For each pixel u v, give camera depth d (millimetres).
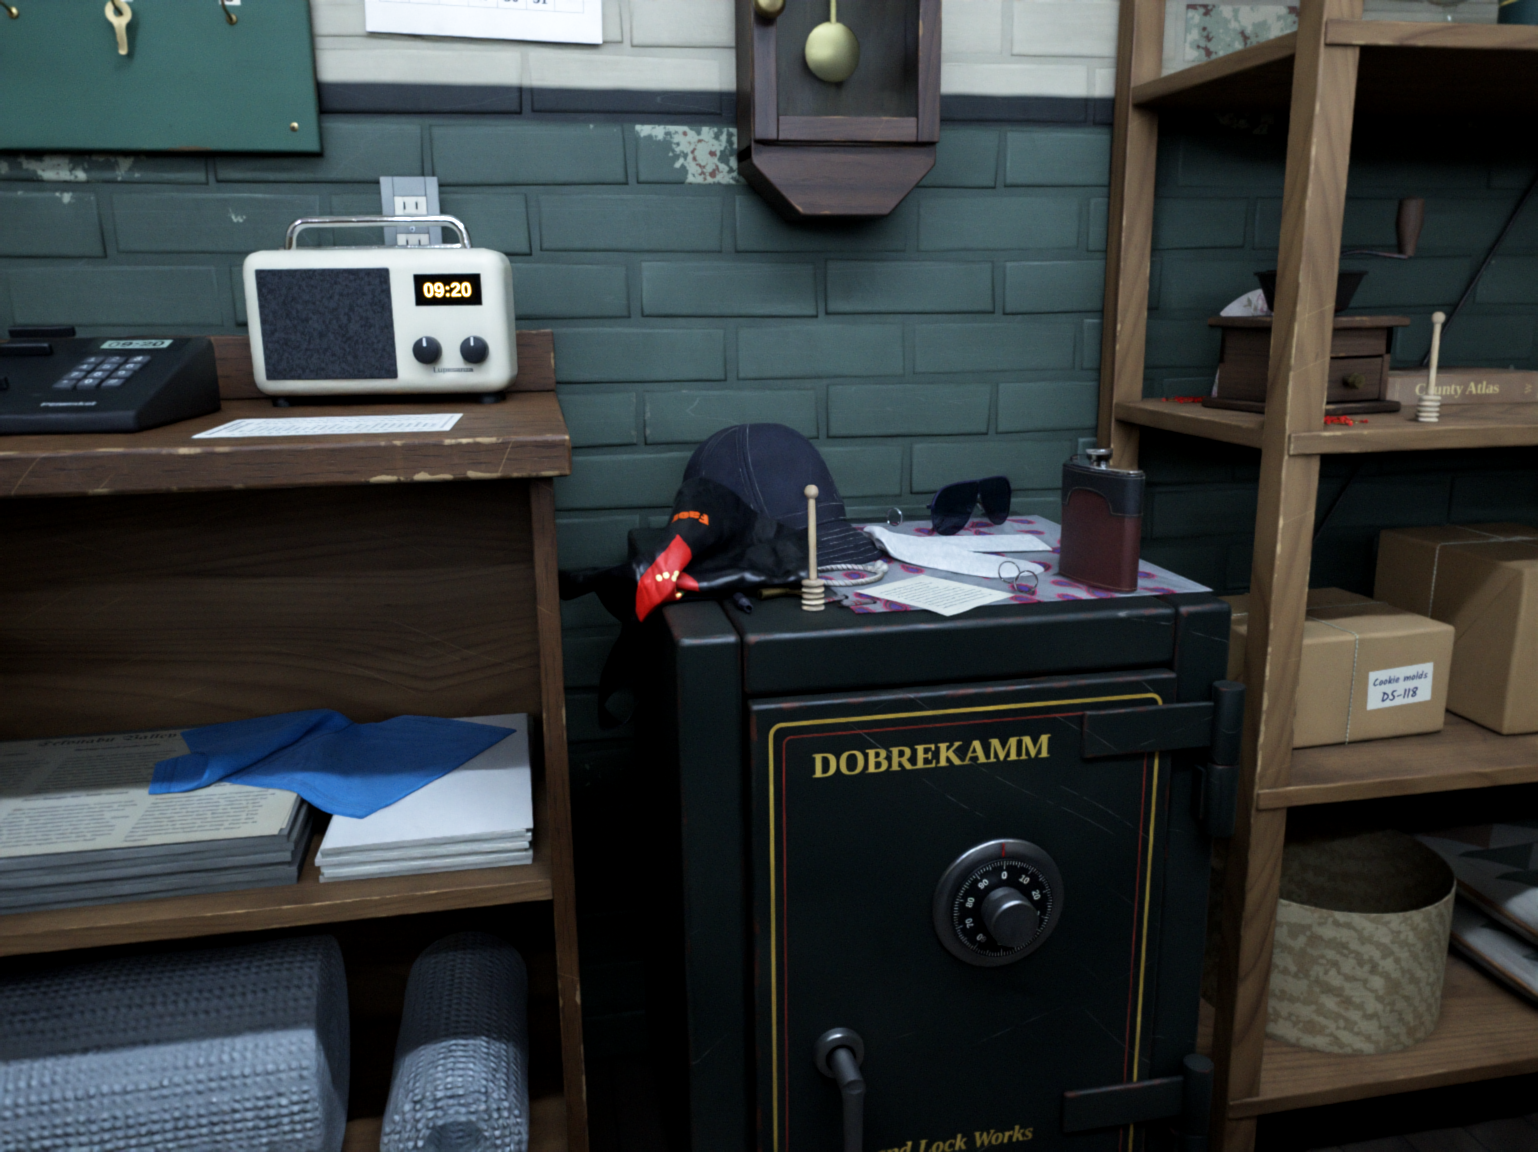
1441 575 1444
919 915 1051
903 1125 1098
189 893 1062
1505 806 1808
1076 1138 1139
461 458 937
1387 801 1762
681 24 1335
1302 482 1164
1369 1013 1384
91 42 1211
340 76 1282
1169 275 1516
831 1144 1087
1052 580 1139
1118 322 1466
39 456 878
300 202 1303
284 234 1307
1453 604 1428
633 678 1165
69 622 1338
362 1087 1391
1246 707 1241
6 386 1024
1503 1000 1498
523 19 1299
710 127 1369
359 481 926
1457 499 1668
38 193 1252
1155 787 1068
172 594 1353
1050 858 1059
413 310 1191
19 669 1339
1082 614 1032
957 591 1099
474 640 1431
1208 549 1613
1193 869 1111
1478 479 1668
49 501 1306
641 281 1392
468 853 1101
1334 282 1123
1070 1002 1103
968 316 1478
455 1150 1286
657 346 1410
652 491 1447
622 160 1356
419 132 1310
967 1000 1081
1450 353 1616
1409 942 1370
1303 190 1104
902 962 1059
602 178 1356
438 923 1503
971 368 1492
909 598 1076
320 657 1401
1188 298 1527
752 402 1447
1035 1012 1098
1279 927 1397
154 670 1368
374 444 922
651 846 1328
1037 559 1229
